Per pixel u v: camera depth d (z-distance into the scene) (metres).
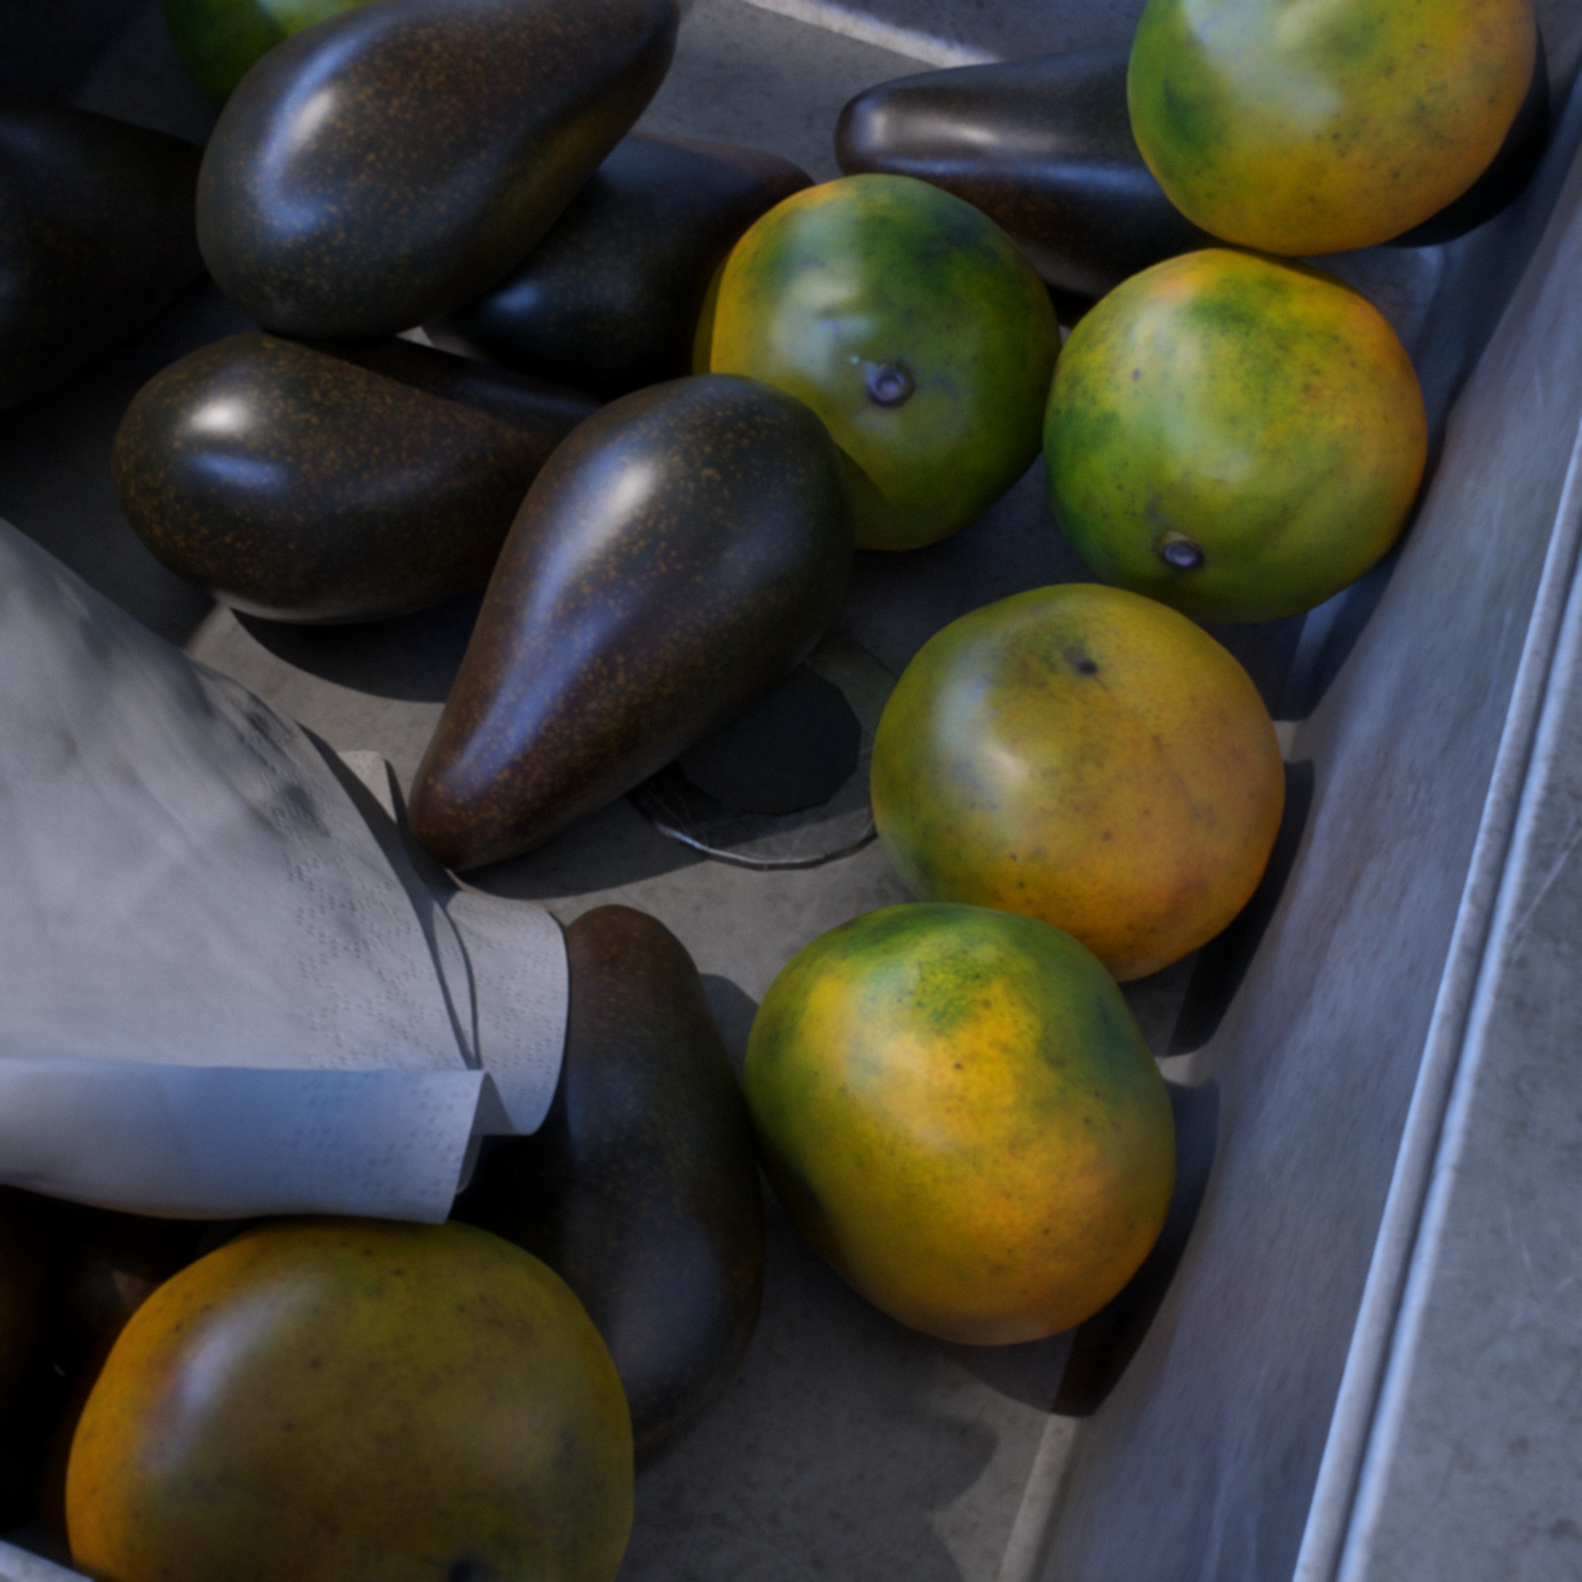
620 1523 0.351
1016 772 0.452
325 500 0.482
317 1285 0.334
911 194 0.519
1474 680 0.375
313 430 0.481
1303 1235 0.333
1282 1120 0.381
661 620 0.472
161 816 0.424
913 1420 0.443
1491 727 0.349
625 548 0.471
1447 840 0.347
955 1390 0.447
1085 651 0.470
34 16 0.590
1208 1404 0.348
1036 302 0.524
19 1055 0.365
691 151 0.562
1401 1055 0.320
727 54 0.658
